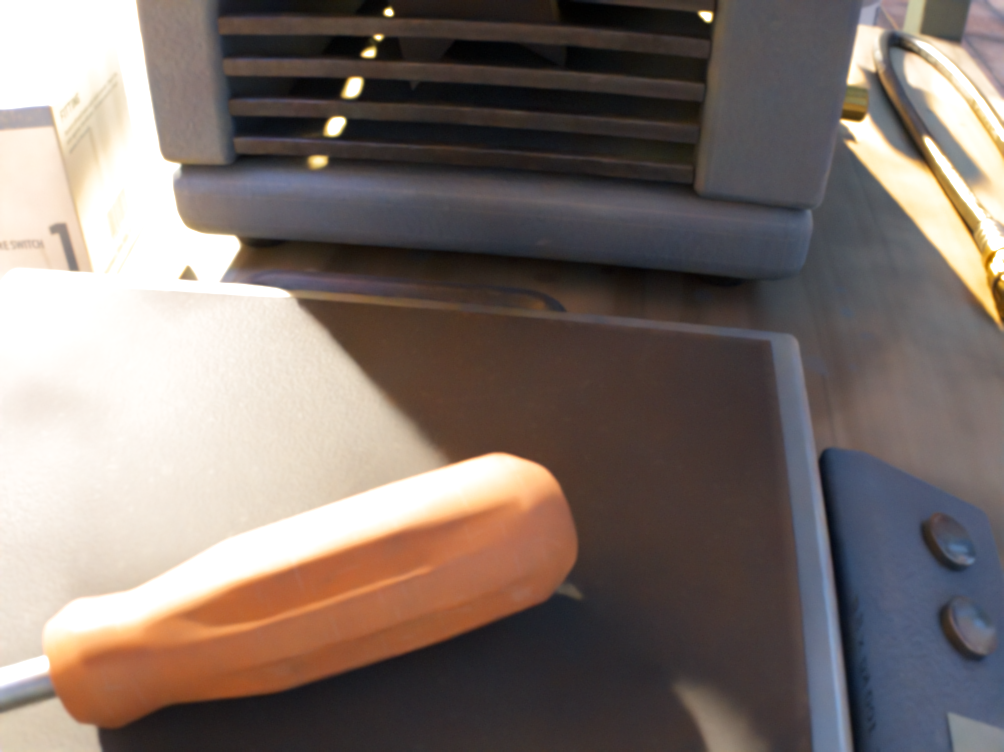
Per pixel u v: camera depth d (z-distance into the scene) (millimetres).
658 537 211
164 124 343
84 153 344
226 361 253
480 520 172
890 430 326
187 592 160
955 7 650
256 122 369
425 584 166
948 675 206
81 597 191
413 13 339
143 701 157
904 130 524
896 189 466
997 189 475
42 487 214
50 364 250
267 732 170
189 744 166
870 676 199
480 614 175
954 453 318
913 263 412
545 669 184
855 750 189
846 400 338
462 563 168
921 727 190
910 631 211
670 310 376
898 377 349
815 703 181
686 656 187
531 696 179
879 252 417
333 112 338
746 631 192
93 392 242
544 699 179
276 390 245
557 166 343
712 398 247
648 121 328
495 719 175
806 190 334
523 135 381
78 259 355
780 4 290
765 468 228
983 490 304
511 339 264
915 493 253
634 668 184
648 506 218
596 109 403
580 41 311
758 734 173
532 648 188
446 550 169
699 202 348
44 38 1190
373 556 167
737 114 318
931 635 214
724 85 312
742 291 388
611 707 177
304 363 253
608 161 340
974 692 206
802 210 348
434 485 176
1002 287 373
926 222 442
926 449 319
